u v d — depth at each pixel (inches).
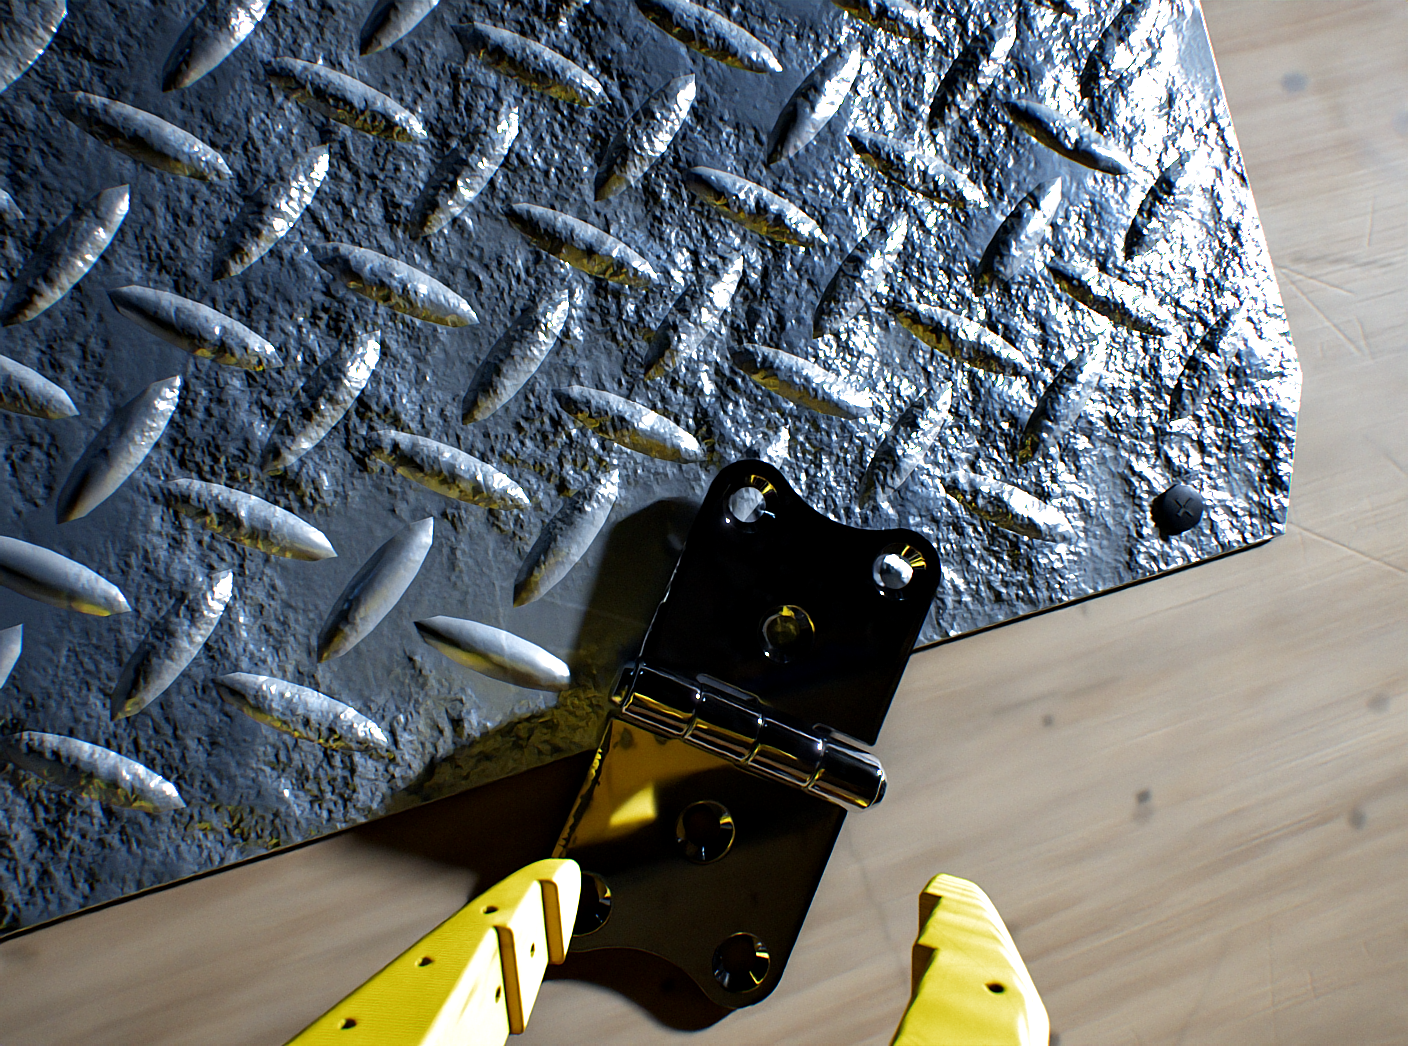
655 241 6.16
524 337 5.96
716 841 6.03
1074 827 6.54
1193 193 6.83
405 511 5.82
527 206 6.02
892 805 6.33
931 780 6.38
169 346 5.64
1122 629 6.66
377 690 5.75
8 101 5.55
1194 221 6.83
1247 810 6.77
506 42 6.02
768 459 6.19
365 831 5.77
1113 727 6.62
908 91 6.50
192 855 5.54
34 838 5.40
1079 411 6.61
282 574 5.69
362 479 5.79
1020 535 6.50
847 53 6.41
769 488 6.02
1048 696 6.55
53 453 5.50
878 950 6.27
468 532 5.88
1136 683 6.66
